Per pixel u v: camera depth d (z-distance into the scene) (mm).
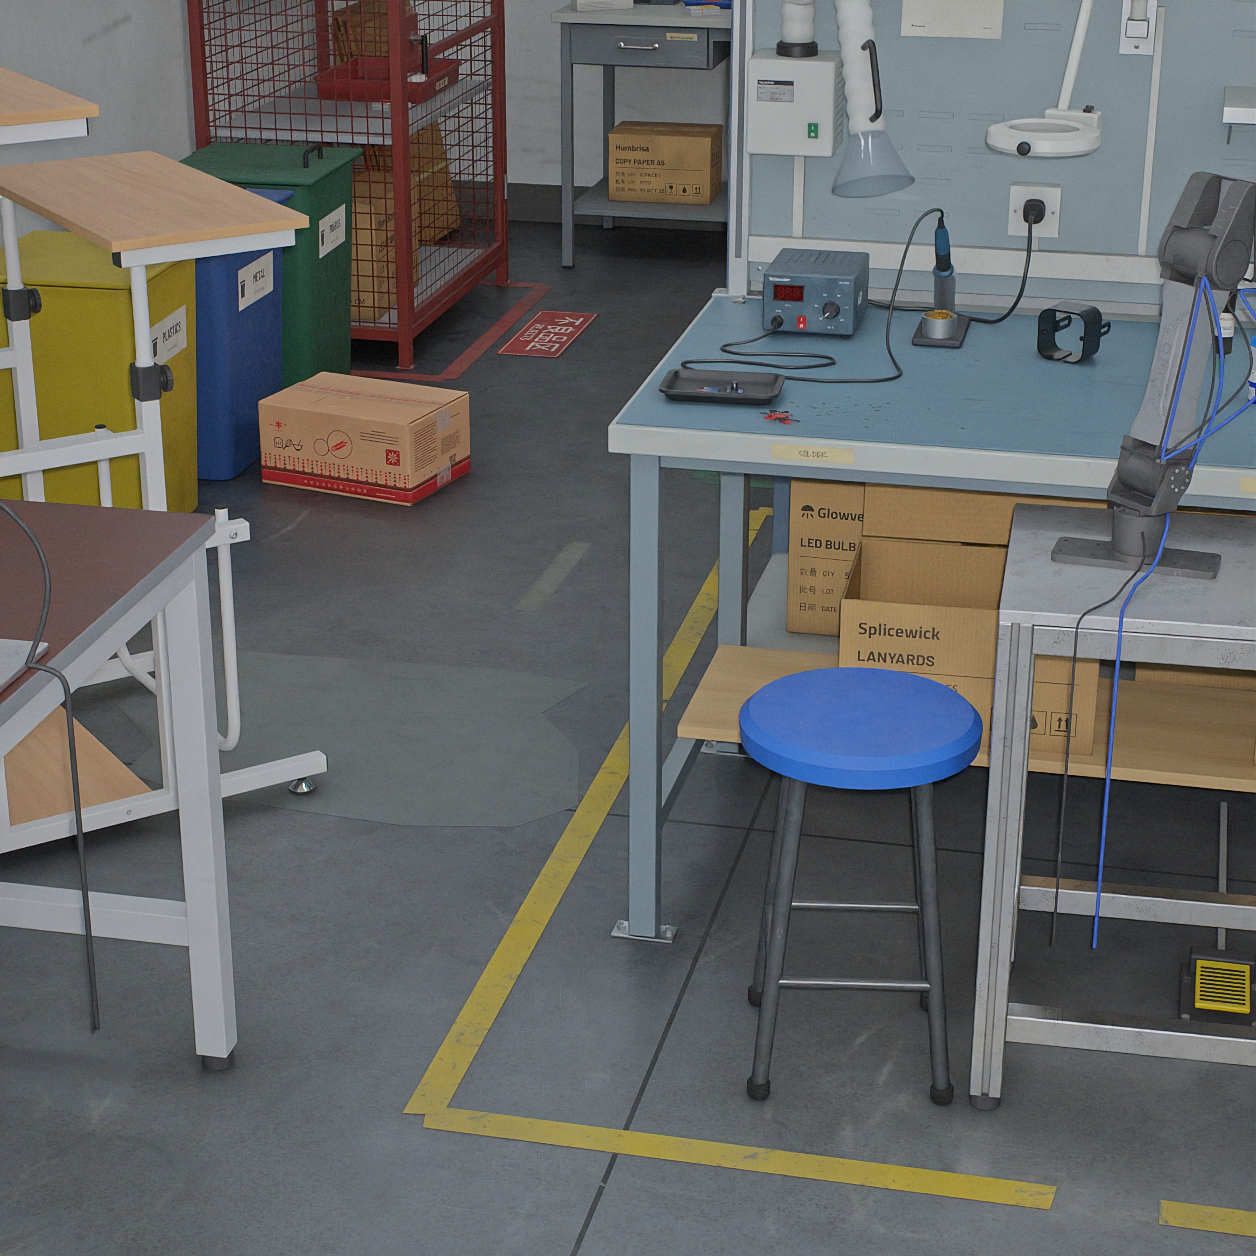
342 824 3906
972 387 3407
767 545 5109
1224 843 3836
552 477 5517
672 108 7696
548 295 7036
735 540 4009
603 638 4633
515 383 6208
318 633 4652
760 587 4518
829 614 4283
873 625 3664
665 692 4394
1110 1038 3084
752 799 3994
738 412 3294
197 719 3049
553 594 4844
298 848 3828
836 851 3824
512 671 4483
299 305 5825
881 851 3825
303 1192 2983
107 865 3773
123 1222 2926
